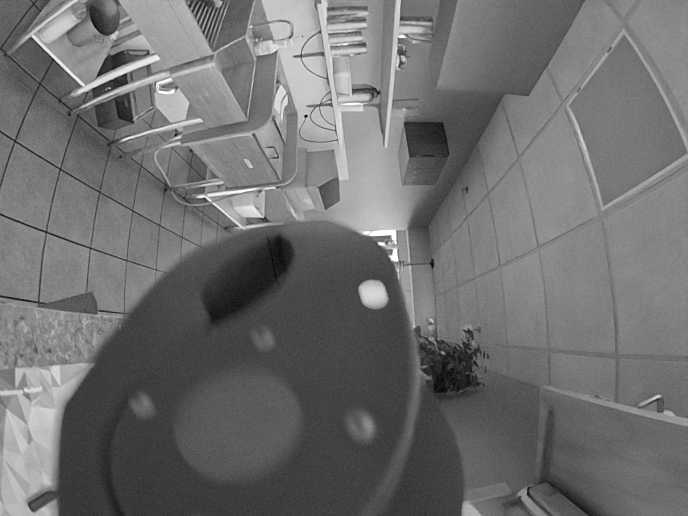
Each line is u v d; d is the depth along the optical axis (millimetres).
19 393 175
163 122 1892
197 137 1381
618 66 747
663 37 453
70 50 758
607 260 1061
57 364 237
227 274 83
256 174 1809
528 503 507
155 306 63
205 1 787
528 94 1505
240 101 1351
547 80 1285
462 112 2090
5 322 175
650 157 723
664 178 670
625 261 940
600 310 1110
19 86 670
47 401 210
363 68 1681
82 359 278
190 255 87
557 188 1415
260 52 1383
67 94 917
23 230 831
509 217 2057
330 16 1168
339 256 77
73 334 270
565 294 1409
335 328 54
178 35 791
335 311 58
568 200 1327
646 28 511
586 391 1160
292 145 1996
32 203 874
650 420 278
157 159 1862
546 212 1558
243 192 2102
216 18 927
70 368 255
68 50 747
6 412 151
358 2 1195
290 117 2044
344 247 82
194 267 78
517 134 1765
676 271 655
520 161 1799
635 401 806
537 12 919
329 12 1153
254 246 95
